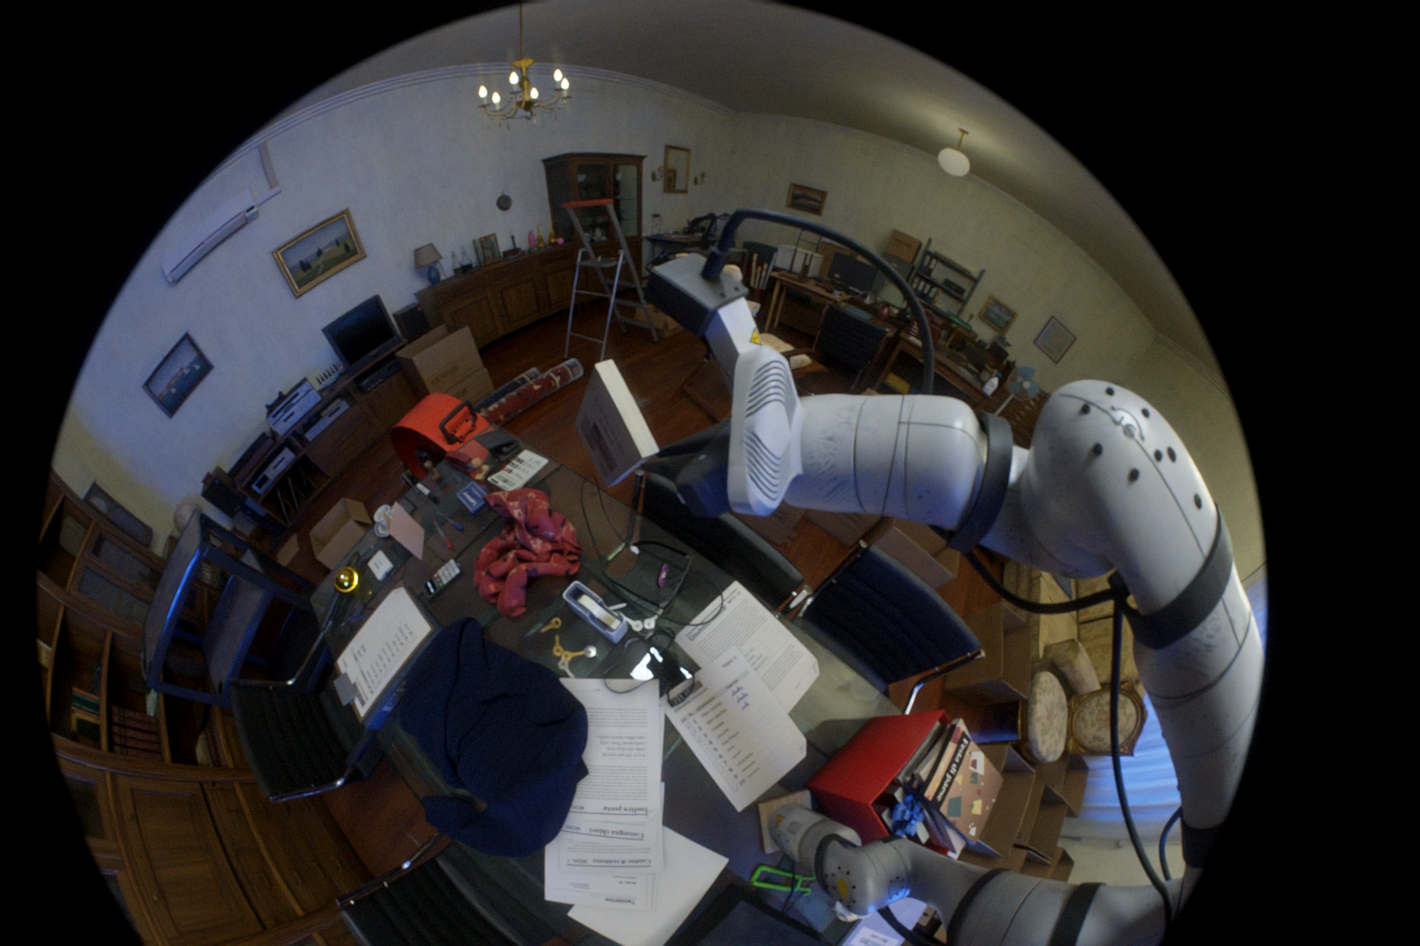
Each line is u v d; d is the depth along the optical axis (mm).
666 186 2168
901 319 1835
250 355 825
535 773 483
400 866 552
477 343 2259
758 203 2632
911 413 102
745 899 423
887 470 118
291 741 603
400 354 1589
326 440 1580
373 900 409
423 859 1001
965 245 1355
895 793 370
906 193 1257
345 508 1502
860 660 973
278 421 1143
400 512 667
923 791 322
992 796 297
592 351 2434
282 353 1070
